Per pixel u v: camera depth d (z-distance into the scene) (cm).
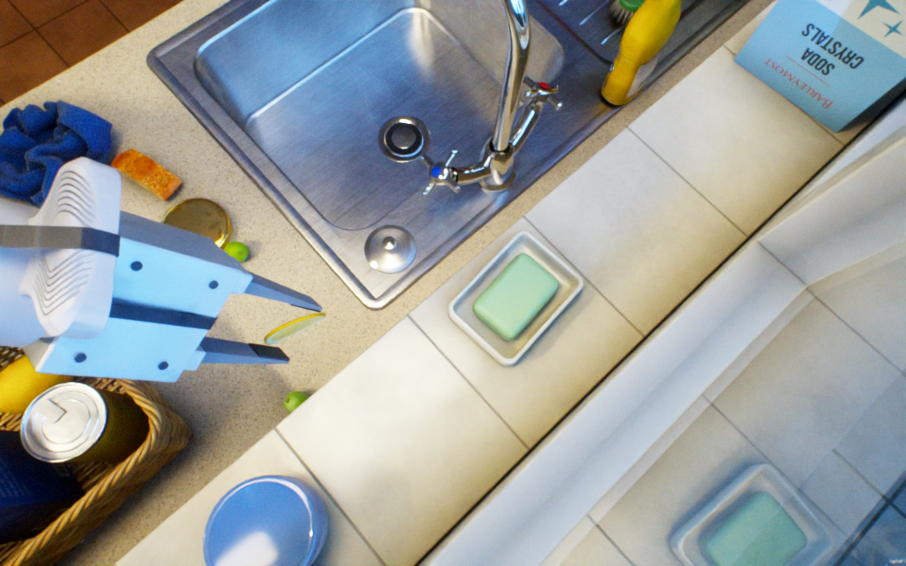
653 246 60.6
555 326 57.7
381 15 109.2
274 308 77.3
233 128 84.2
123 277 35.4
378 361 55.8
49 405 61.5
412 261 79.4
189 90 85.5
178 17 89.1
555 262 57.8
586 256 59.9
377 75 107.9
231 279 40.5
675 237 61.0
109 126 79.3
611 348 57.3
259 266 78.8
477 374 55.9
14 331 31.8
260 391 74.2
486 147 77.6
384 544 51.4
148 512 69.8
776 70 64.7
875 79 58.5
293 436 53.5
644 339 59.0
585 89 89.0
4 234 28.9
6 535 62.3
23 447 65.1
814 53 60.6
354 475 52.8
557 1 94.1
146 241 35.8
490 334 56.7
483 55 107.7
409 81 107.9
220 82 93.8
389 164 102.9
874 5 54.0
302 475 52.6
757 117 65.6
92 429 61.3
